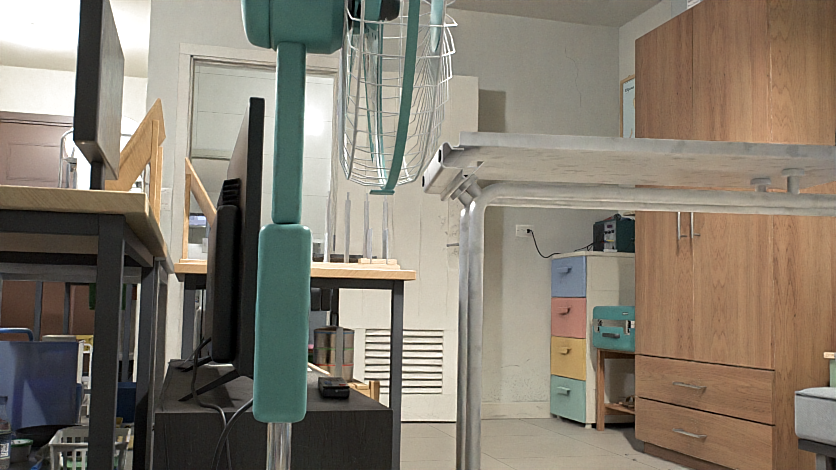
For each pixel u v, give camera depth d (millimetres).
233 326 1354
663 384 3624
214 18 4637
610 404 4474
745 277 3121
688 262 3481
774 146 1338
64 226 1120
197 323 3616
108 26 1312
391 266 2524
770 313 2980
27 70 6510
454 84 4808
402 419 4623
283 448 881
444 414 4655
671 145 1324
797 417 2365
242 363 1239
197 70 6363
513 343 4968
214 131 6364
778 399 2961
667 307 3619
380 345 4657
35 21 5391
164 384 1539
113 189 1975
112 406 1116
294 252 877
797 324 3005
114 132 1485
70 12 5231
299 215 897
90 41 1238
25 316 6380
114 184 1945
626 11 5007
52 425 2953
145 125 1855
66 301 5536
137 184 2805
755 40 3121
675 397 3532
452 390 4671
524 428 4524
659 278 3690
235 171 1592
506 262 4993
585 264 4628
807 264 3035
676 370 3533
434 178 1427
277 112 902
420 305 4684
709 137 3375
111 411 1115
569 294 4777
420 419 4636
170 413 1155
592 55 5246
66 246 1876
